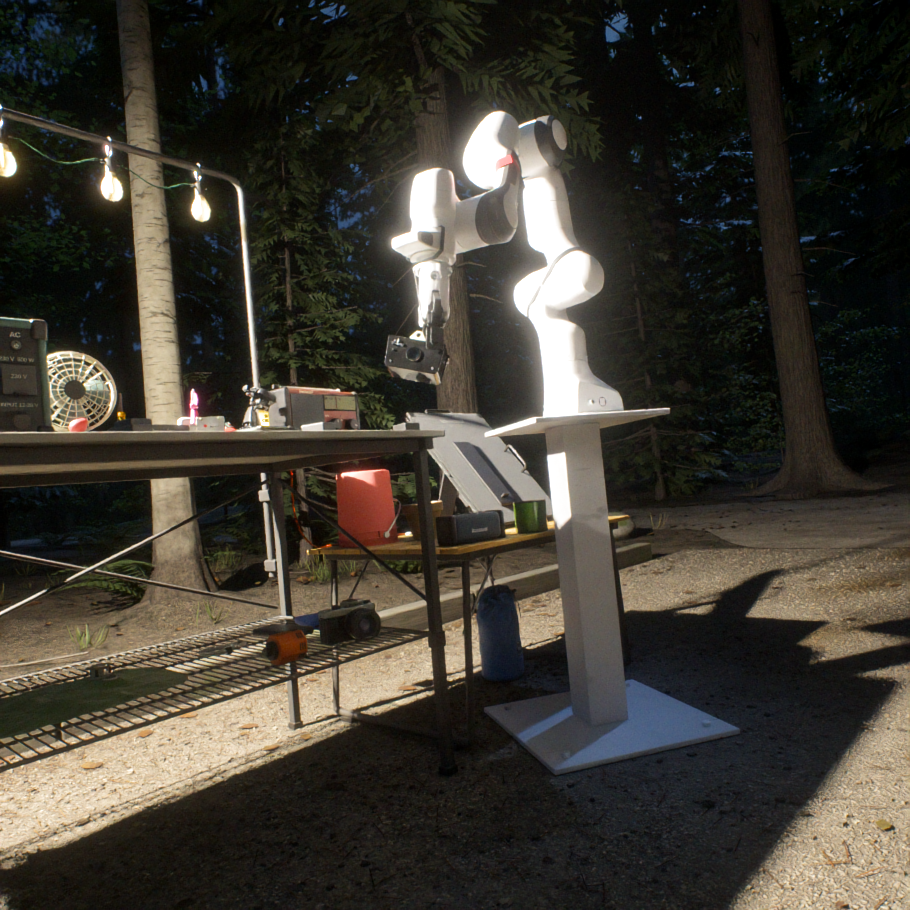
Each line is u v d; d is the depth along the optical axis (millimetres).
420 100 6379
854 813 1147
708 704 1725
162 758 1699
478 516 1662
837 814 1149
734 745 1466
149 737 1883
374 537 1855
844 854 1028
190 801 1443
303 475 5649
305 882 1093
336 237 5518
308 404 1496
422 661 2430
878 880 965
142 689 1177
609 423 1737
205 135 6680
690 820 1175
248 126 7134
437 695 1460
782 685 1818
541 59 6842
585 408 1644
